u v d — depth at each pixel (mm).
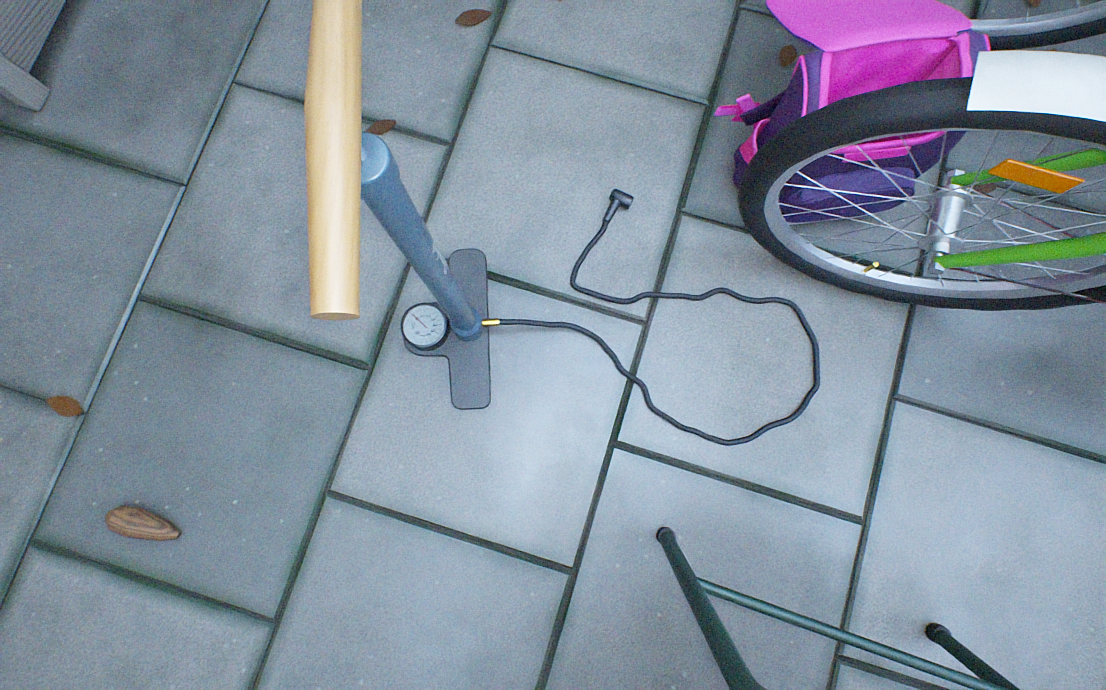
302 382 962
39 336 975
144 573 913
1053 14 944
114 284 990
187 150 1031
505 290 988
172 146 1032
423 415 953
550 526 924
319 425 950
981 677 768
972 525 923
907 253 998
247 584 910
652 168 1024
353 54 373
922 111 556
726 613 902
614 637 896
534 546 919
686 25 1071
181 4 1079
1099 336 973
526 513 927
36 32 1002
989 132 1035
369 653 892
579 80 1053
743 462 940
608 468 939
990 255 680
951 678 695
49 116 1042
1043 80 493
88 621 901
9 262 997
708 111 1049
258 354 970
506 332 976
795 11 845
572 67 1064
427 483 935
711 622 597
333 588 908
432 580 910
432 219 1009
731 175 1022
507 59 1060
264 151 1030
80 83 1052
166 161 1027
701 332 975
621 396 958
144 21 1073
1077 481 934
